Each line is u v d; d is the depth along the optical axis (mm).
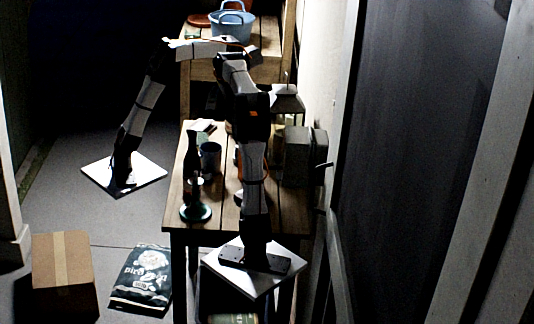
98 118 3948
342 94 1396
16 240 2616
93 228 2966
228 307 2476
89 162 3482
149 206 3163
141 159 2122
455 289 610
